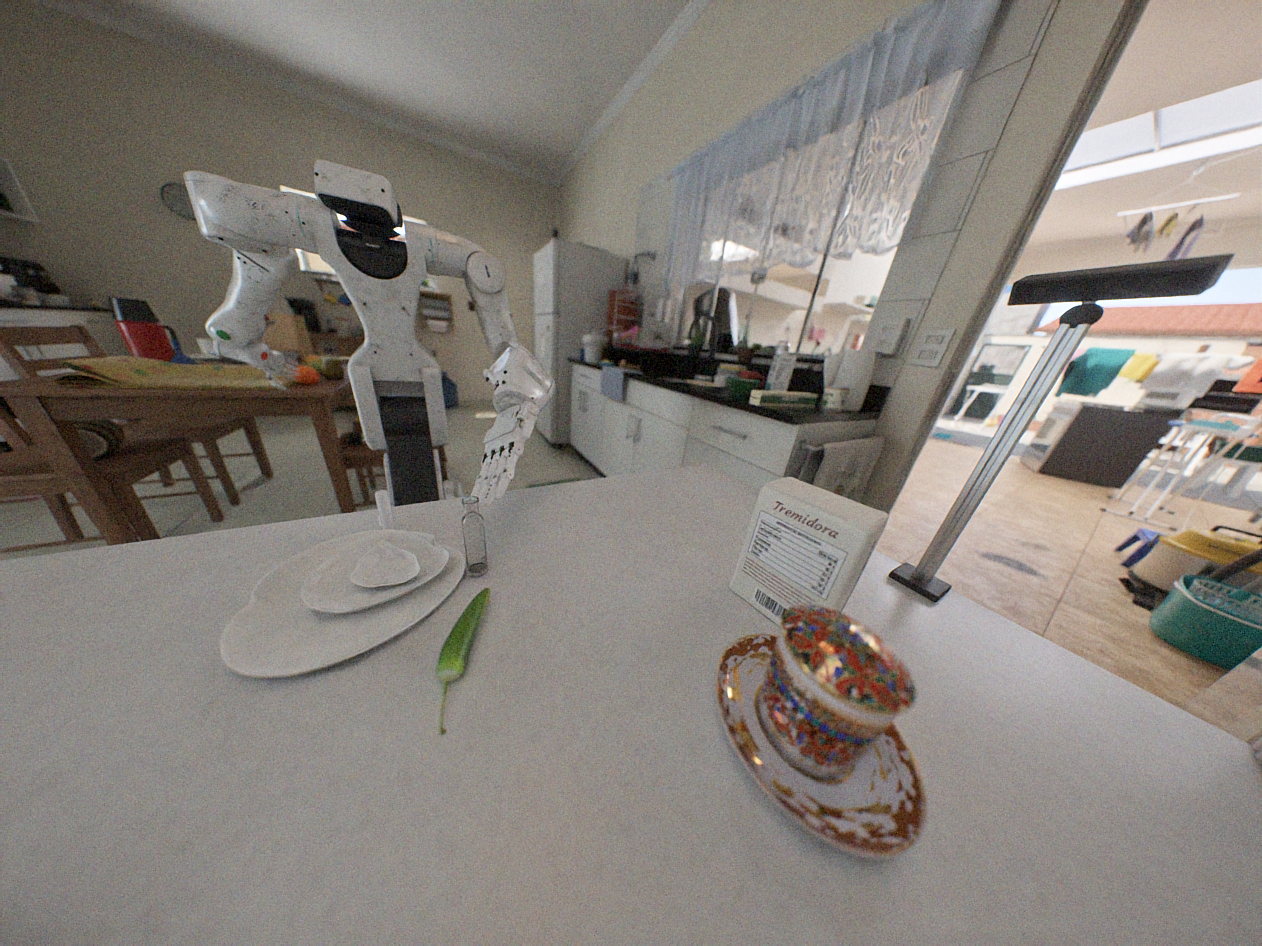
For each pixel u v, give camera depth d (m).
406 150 3.210
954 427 7.068
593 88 2.432
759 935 0.174
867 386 1.127
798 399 1.109
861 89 1.131
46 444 0.956
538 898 0.178
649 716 0.272
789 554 0.349
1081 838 0.225
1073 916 0.191
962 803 0.237
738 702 0.282
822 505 0.324
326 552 0.410
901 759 0.247
